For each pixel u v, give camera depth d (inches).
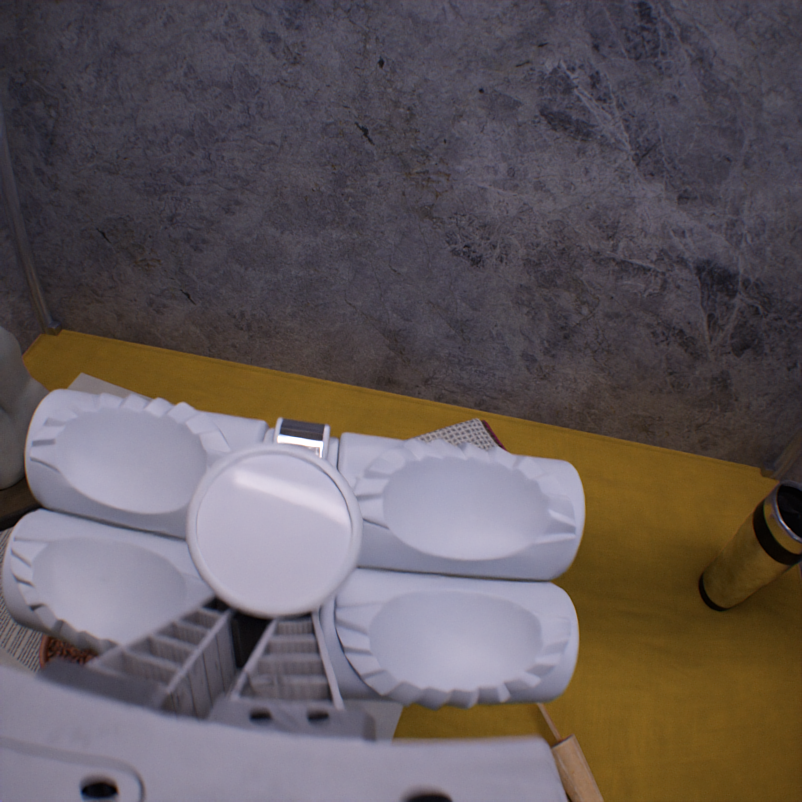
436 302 24.42
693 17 12.98
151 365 28.59
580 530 8.36
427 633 7.79
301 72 17.62
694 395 25.19
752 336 21.91
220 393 27.69
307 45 16.77
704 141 16.38
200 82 18.20
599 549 23.39
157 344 29.47
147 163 21.20
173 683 3.51
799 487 17.99
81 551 7.25
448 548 8.30
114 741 2.22
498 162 19.17
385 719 17.45
